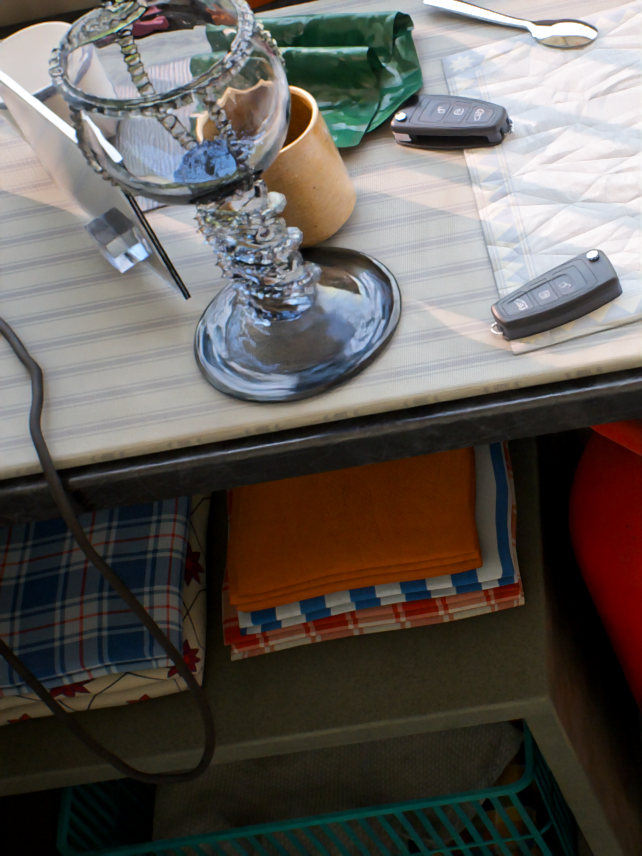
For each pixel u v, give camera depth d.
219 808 1.872
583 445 2.019
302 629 1.633
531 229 1.276
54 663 1.604
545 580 1.641
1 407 1.285
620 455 1.635
